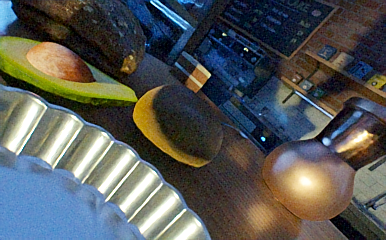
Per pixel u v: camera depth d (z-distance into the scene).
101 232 0.096
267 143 1.497
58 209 0.092
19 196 0.086
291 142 0.321
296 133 1.946
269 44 2.205
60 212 0.091
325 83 1.864
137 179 0.117
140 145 0.179
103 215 0.103
